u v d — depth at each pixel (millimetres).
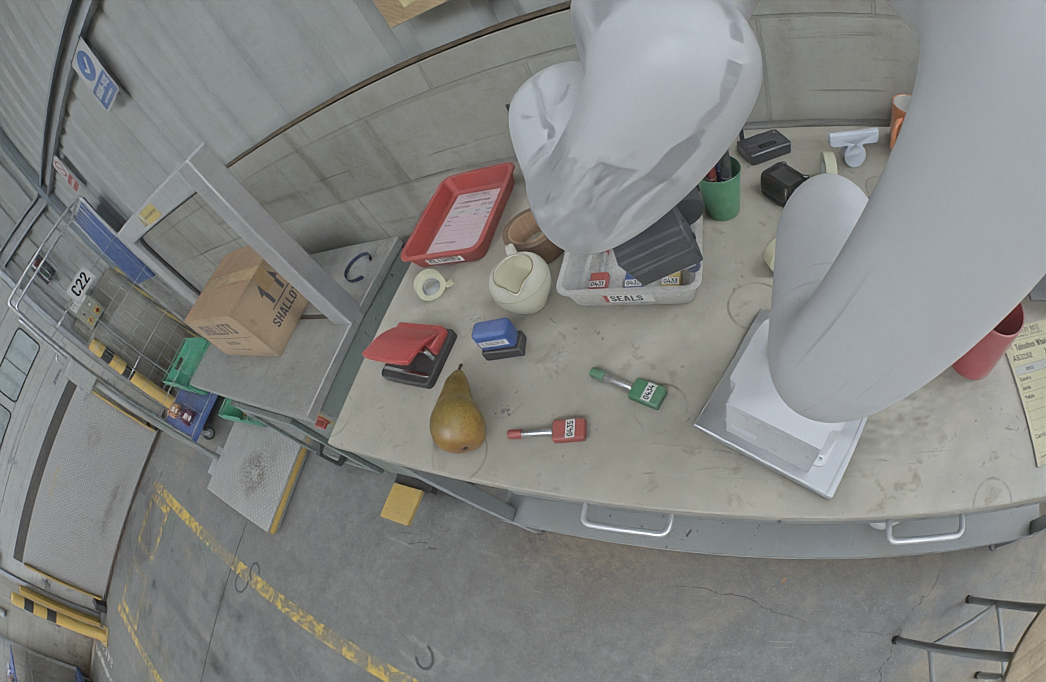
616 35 145
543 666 1063
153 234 1851
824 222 212
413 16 700
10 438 1581
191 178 674
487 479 538
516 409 584
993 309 85
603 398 542
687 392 500
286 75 946
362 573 1480
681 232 296
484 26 766
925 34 64
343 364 1025
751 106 155
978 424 301
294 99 1017
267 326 1064
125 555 2194
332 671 1243
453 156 1023
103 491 2291
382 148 1047
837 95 607
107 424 2435
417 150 1030
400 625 1297
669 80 142
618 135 168
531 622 1166
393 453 622
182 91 1022
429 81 847
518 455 542
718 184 562
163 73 954
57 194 1929
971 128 59
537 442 543
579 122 178
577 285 652
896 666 620
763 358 390
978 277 81
